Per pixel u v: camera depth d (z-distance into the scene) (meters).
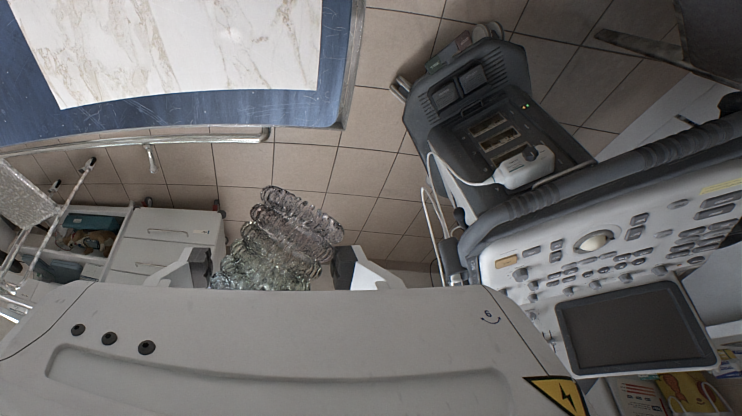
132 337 0.088
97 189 1.785
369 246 1.495
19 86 0.350
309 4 0.186
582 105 0.376
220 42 0.246
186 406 0.064
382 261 1.544
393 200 1.156
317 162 1.153
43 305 0.108
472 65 0.447
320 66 0.234
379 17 0.581
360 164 1.074
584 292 0.228
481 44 0.404
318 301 0.083
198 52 0.262
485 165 0.476
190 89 0.304
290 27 0.211
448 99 0.554
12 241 2.527
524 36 0.371
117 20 0.248
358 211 1.303
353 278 0.113
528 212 0.237
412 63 0.644
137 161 1.480
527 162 0.335
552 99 0.432
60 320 0.102
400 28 0.576
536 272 0.278
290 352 0.069
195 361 0.075
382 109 0.833
